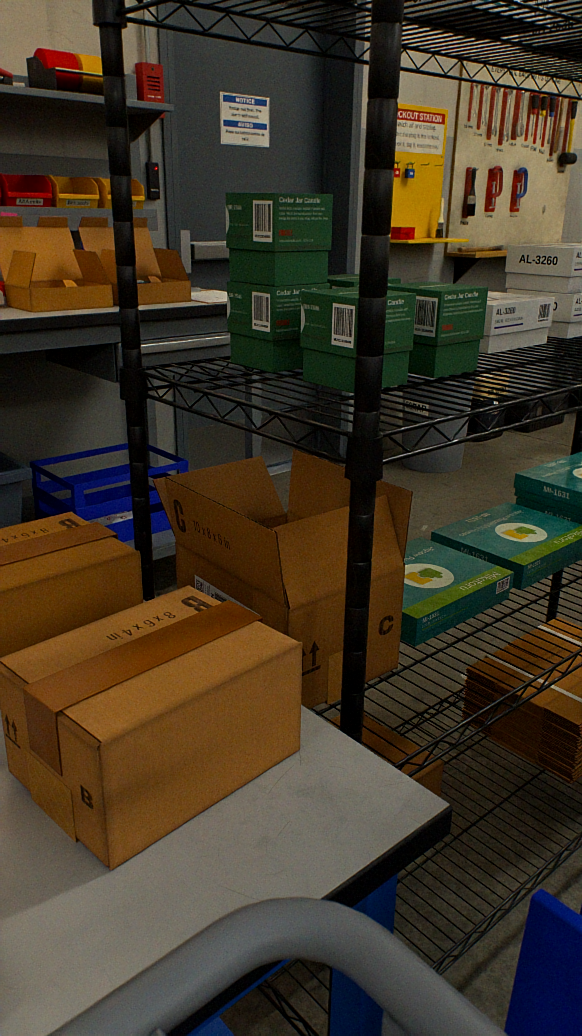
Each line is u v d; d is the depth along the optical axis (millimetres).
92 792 587
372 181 662
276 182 3443
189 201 3193
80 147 2694
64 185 2677
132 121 2744
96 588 854
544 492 1648
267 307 1002
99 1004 282
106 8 884
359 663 832
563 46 1186
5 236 2173
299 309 1024
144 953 541
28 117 2560
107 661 662
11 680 645
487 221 4184
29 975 526
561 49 1214
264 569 974
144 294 2265
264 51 3228
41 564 841
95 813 593
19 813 662
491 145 4034
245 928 310
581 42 1166
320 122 3508
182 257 3172
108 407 3039
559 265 1311
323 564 1007
